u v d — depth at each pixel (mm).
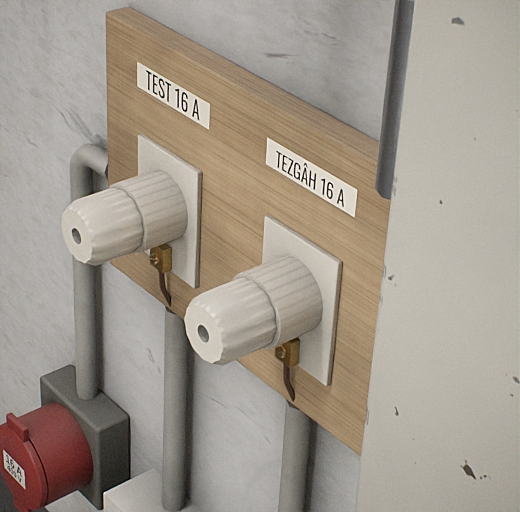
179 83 739
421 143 350
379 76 635
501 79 321
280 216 703
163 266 796
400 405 392
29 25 892
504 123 324
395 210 366
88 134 876
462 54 328
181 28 752
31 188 968
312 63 671
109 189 760
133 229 749
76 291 919
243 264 746
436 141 345
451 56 331
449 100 337
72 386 981
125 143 806
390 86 356
